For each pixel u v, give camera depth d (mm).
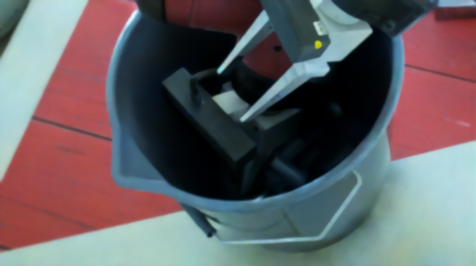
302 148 1463
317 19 1042
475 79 1518
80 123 1601
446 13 1553
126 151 1264
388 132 1297
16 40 1689
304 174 1408
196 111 1291
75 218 1537
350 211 1339
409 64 1546
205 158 1490
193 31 1400
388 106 1216
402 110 1518
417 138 1497
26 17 1707
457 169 1467
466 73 1525
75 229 1530
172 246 1493
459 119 1498
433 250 1425
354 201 1320
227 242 1361
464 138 1485
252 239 1365
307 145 1515
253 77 1277
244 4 1197
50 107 1622
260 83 1279
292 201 1192
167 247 1494
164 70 1390
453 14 1554
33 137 1605
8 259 1529
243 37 1195
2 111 1637
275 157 1383
